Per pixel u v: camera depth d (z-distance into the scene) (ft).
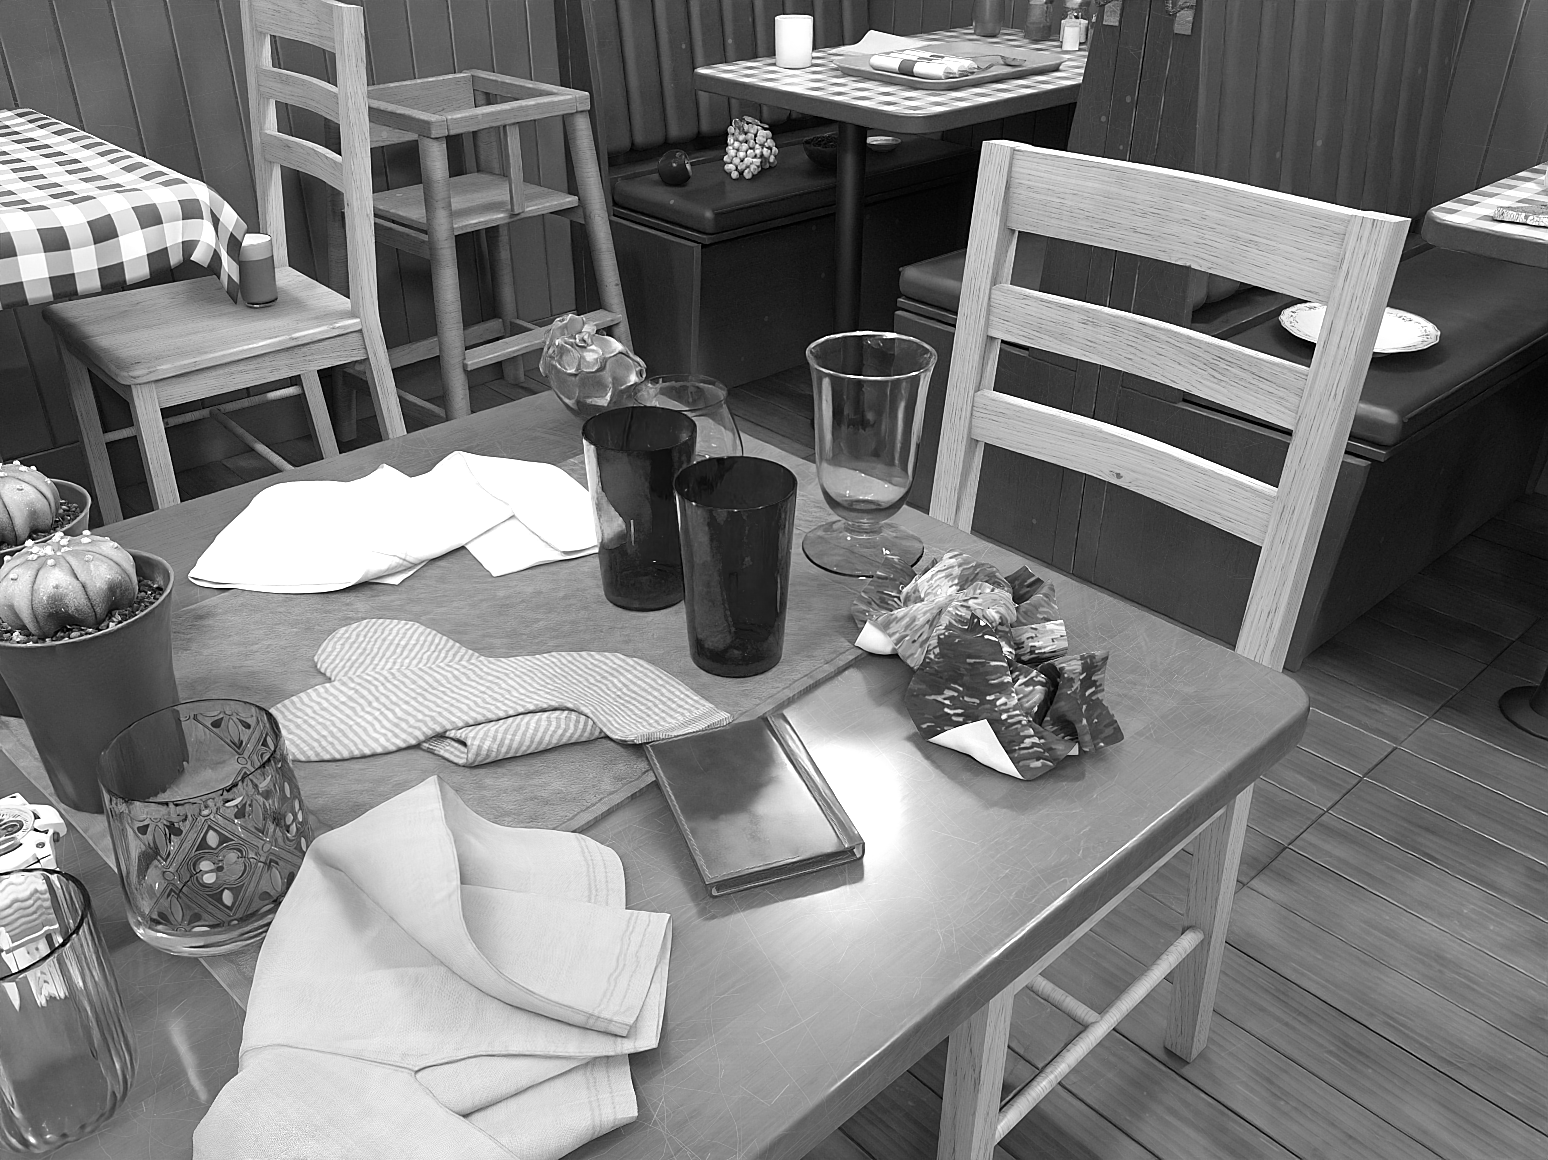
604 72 10.093
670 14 10.359
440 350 8.581
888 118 7.991
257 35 7.846
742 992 2.063
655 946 2.106
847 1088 1.936
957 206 11.806
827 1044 1.977
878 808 2.441
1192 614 7.584
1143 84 6.707
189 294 7.974
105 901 2.229
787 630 2.940
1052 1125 4.749
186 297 7.926
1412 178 8.539
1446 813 6.234
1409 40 8.076
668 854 2.332
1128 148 6.887
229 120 8.680
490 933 2.095
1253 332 7.409
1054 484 7.998
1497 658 7.366
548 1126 1.787
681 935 2.165
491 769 2.512
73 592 2.202
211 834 1.976
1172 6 6.462
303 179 9.150
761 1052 1.964
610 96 10.182
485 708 2.591
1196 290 7.130
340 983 1.997
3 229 5.725
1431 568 8.229
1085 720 2.536
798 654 2.857
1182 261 3.985
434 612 2.998
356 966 2.025
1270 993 5.282
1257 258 3.792
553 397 4.122
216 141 8.672
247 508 3.410
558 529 3.294
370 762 2.529
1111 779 2.518
